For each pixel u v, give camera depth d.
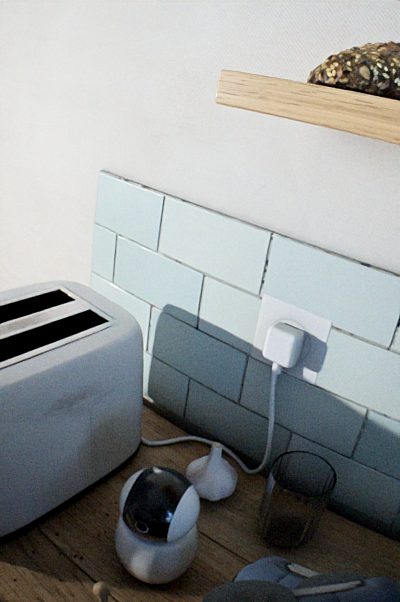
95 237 0.627
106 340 0.423
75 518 0.389
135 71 0.570
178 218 0.546
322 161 0.458
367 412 0.452
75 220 0.660
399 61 0.277
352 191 0.446
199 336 0.551
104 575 0.334
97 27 0.600
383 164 0.428
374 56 0.278
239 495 0.475
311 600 0.050
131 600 0.315
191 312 0.552
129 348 0.445
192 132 0.533
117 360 0.428
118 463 0.461
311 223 0.471
